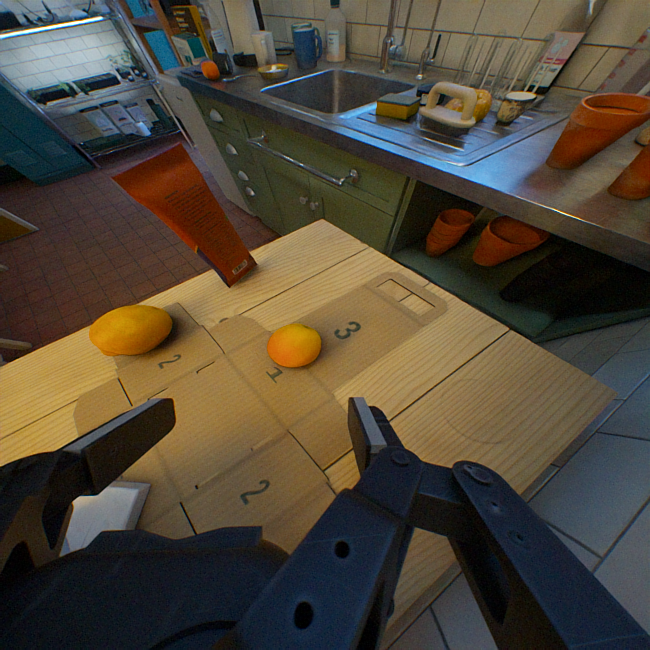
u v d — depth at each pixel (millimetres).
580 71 541
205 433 244
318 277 349
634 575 144
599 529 177
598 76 529
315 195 860
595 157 431
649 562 145
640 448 213
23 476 51
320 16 843
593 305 583
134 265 1605
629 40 474
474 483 51
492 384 254
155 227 1814
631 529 165
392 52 686
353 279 343
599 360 382
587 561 164
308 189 864
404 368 269
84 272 1601
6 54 1808
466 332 287
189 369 283
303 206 1005
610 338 426
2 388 289
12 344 1233
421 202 636
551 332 593
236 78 828
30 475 51
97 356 304
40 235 1857
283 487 216
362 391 259
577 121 353
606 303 540
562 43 504
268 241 1642
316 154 700
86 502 207
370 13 736
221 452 234
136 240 1745
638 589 138
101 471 66
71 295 1498
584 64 531
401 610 175
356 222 811
